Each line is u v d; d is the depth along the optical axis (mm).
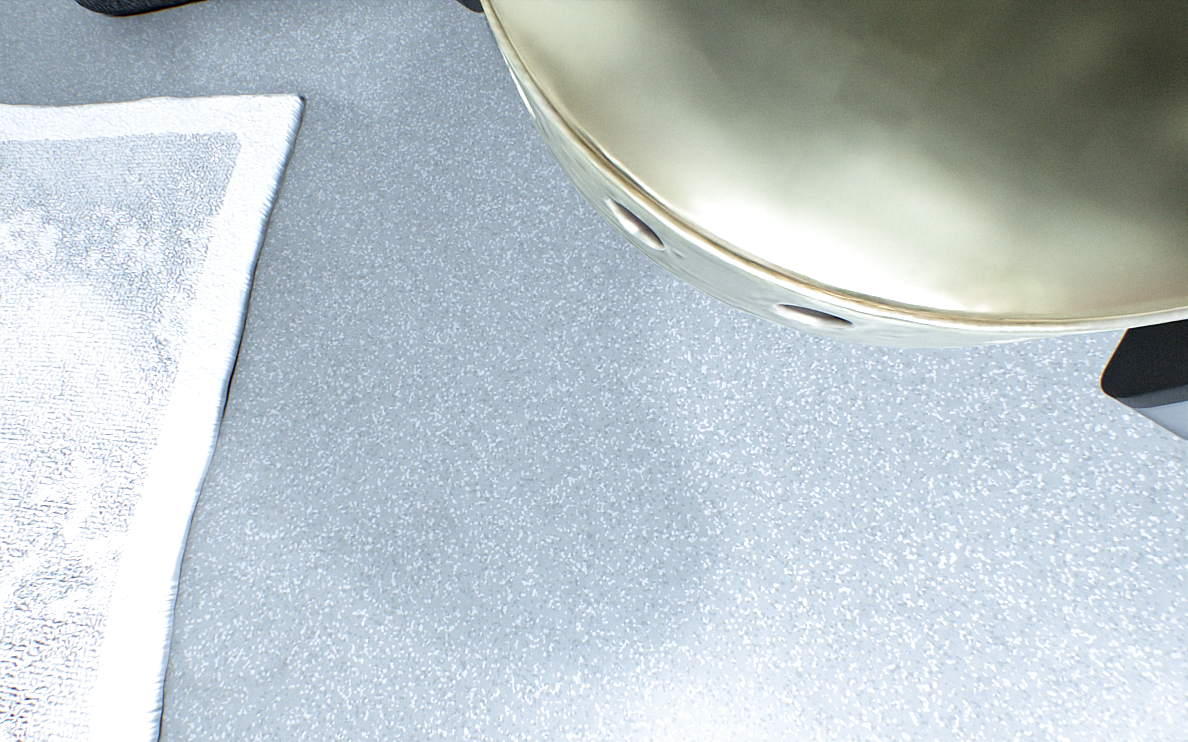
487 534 188
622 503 185
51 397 222
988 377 179
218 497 206
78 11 288
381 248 225
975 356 182
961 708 157
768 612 170
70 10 289
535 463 193
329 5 265
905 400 181
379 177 234
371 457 201
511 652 177
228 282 225
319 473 203
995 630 161
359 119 244
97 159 251
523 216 220
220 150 243
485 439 197
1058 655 157
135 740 180
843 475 178
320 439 206
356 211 231
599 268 209
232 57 265
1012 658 158
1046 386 176
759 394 188
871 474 176
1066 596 161
